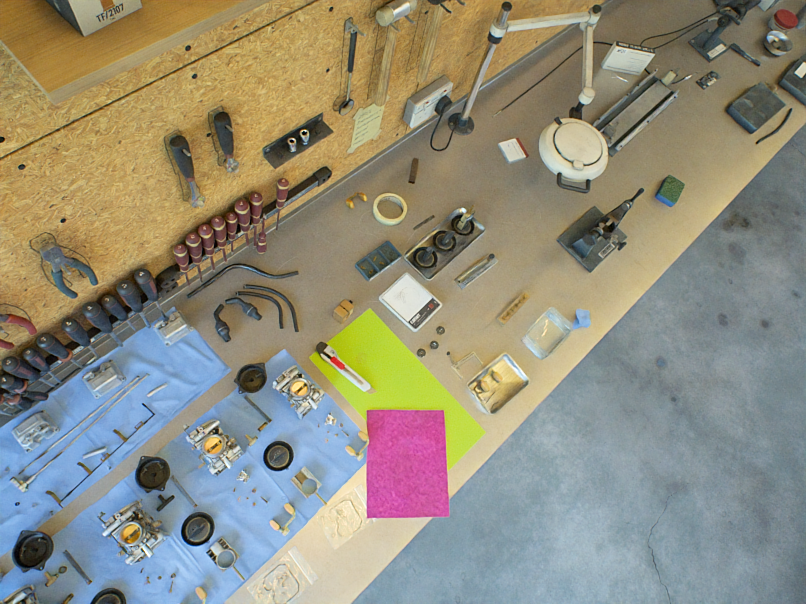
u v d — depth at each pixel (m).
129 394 1.347
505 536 2.249
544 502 2.327
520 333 1.594
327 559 1.291
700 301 2.845
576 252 1.709
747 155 2.021
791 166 3.324
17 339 1.099
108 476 1.275
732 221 3.082
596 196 1.828
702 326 2.791
